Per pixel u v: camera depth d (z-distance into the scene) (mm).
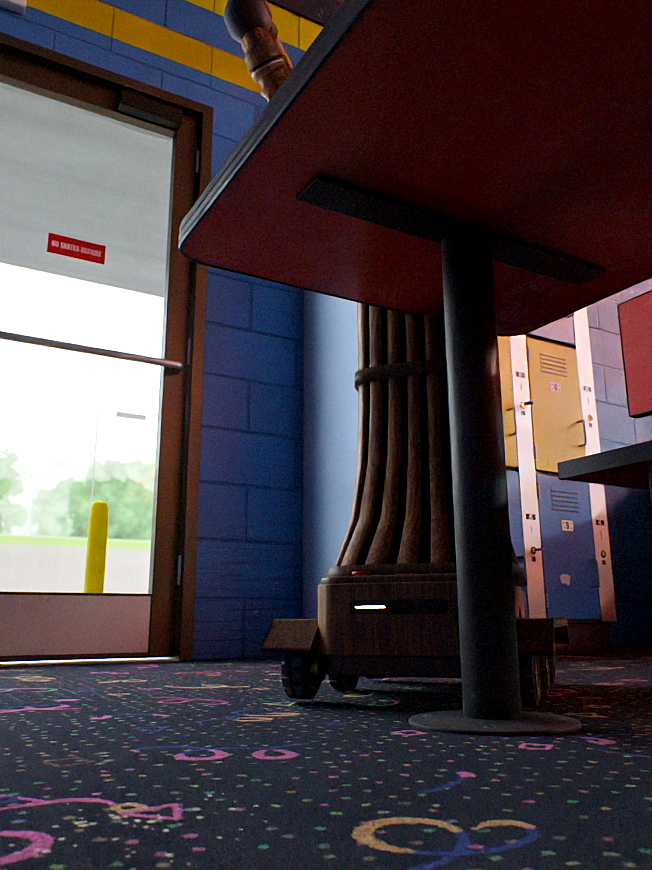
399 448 1375
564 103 846
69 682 1627
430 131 893
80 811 527
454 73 799
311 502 2755
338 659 1172
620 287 1317
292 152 932
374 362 1446
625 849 434
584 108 855
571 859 417
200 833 471
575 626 2804
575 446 2980
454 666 1109
